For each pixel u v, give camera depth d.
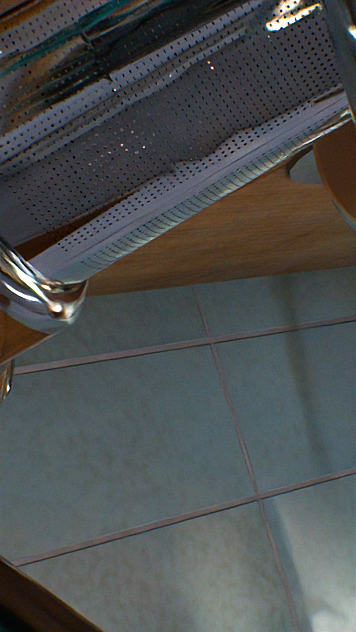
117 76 0.210
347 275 0.782
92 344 0.648
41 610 0.065
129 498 0.637
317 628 0.691
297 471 0.713
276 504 0.697
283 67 0.212
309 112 0.220
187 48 0.209
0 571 0.066
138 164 0.217
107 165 0.216
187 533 0.654
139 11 0.207
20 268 0.222
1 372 0.256
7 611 0.065
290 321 0.741
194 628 0.641
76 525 0.614
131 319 0.668
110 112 0.212
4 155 0.213
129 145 0.215
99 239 0.226
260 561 0.679
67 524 0.611
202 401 0.683
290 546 0.695
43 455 0.613
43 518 0.604
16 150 0.213
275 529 0.691
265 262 0.701
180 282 0.686
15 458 0.603
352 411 0.753
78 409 0.632
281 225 0.628
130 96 0.211
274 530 0.691
